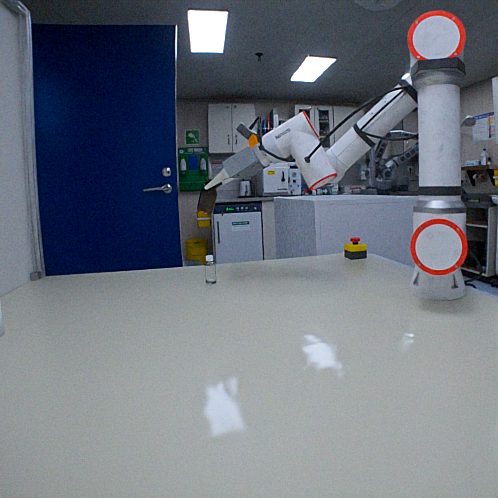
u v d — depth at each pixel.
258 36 2.492
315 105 4.231
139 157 1.845
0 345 0.570
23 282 1.007
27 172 1.053
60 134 1.718
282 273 1.130
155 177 1.877
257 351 0.573
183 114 4.133
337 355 0.549
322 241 1.646
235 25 2.283
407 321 0.675
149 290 0.952
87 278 1.091
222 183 0.944
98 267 1.828
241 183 4.168
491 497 0.259
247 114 4.026
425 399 0.408
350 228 1.680
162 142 1.871
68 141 1.733
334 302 0.820
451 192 0.659
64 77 1.697
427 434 0.342
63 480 0.288
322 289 0.932
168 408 0.406
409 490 0.272
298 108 4.179
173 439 0.348
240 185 4.177
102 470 0.300
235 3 1.979
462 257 0.644
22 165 1.036
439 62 0.623
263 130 4.234
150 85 1.826
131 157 1.833
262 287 0.971
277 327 0.678
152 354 0.557
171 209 1.914
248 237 3.850
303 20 2.253
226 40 2.528
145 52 1.801
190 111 4.152
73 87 1.714
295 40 2.595
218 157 4.287
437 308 0.735
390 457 0.314
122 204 1.840
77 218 1.779
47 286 0.985
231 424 0.378
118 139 1.806
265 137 0.854
